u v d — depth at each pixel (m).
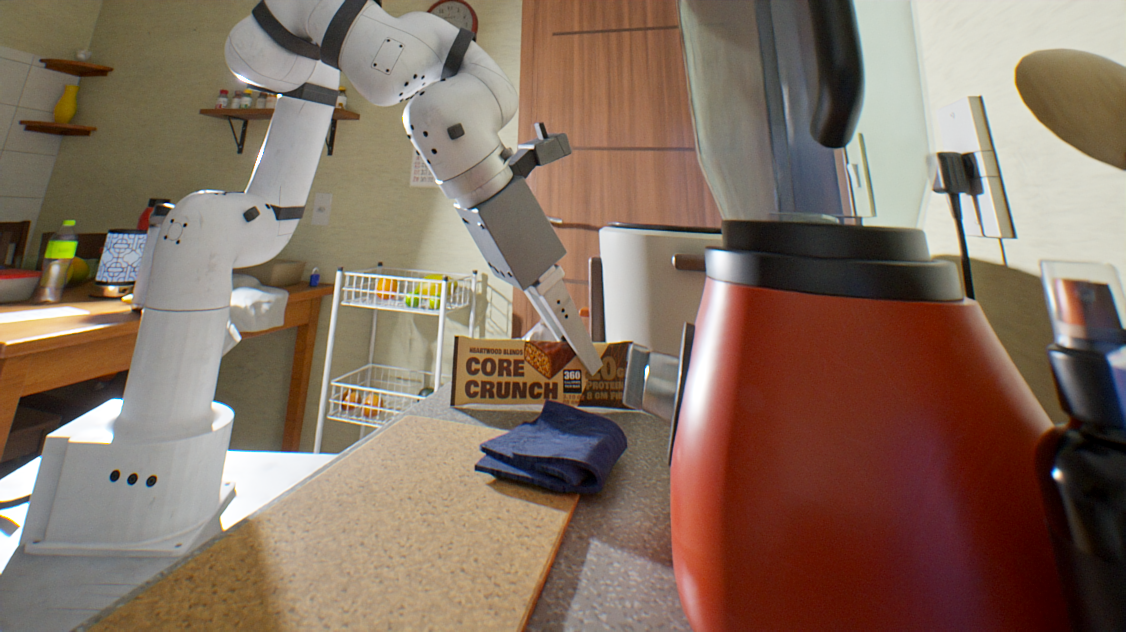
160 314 0.548
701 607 0.244
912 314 0.259
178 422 0.526
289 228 0.691
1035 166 0.444
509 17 2.354
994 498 0.218
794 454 0.241
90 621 0.254
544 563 0.307
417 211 2.191
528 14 2.135
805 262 0.283
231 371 2.198
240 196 0.644
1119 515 0.169
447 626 0.257
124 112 2.817
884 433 0.236
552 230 0.568
